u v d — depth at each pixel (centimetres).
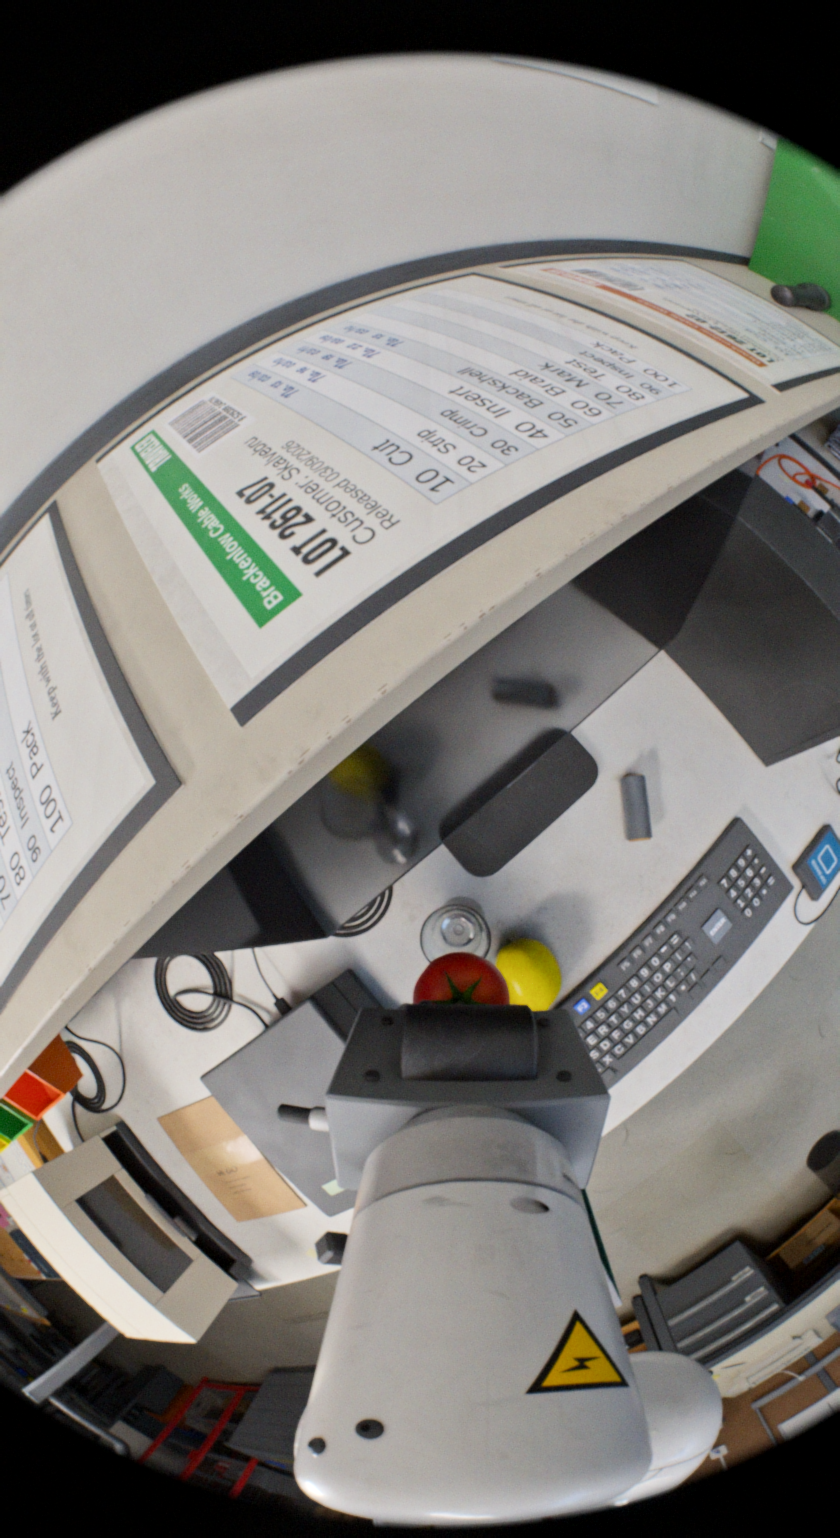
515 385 14.1
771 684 43.6
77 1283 23.5
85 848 12.1
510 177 9.9
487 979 24.3
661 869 53.9
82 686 13.2
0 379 8.2
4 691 14.0
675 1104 122.1
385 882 42.3
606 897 54.0
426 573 12.4
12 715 13.6
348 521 13.2
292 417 14.9
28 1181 28.2
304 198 8.6
